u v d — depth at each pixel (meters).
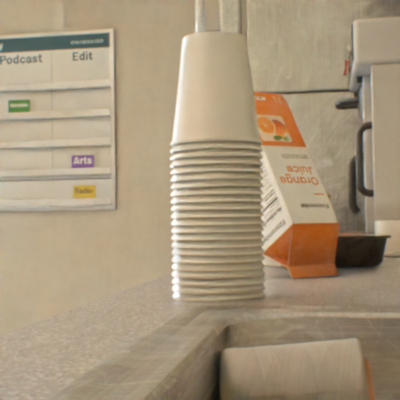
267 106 0.899
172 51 2.948
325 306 0.530
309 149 1.686
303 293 0.659
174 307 0.571
